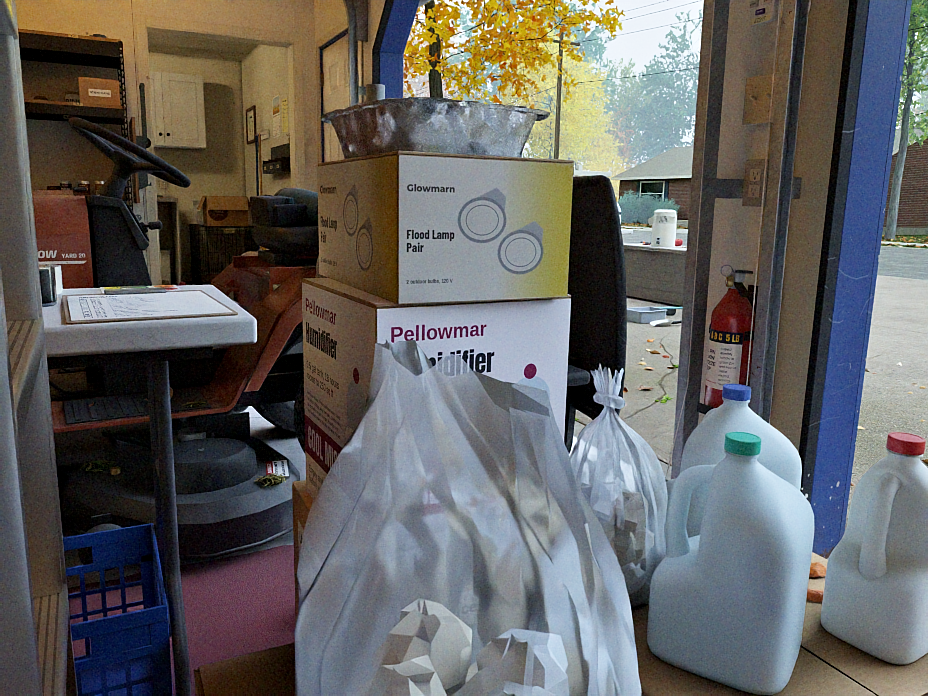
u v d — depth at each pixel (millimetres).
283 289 2149
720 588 779
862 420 3253
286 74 6131
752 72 1828
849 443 1831
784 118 1618
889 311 6869
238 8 5043
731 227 1921
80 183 4573
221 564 1833
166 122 7382
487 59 13730
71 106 4262
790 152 1671
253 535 1850
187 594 1692
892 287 9088
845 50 1600
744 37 1844
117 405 1966
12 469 431
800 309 1747
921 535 838
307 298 866
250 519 1838
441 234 684
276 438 2833
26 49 4494
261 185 6970
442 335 711
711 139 1848
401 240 667
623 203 41832
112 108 4358
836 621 885
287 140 6250
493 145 742
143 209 4996
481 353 736
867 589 849
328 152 5241
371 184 723
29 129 4620
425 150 712
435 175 671
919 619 827
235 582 1750
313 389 870
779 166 1639
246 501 1856
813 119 1682
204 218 7434
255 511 1846
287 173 6328
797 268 1747
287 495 1937
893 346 5072
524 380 768
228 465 1913
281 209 2348
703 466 847
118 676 1385
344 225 816
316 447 877
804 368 1748
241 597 1684
